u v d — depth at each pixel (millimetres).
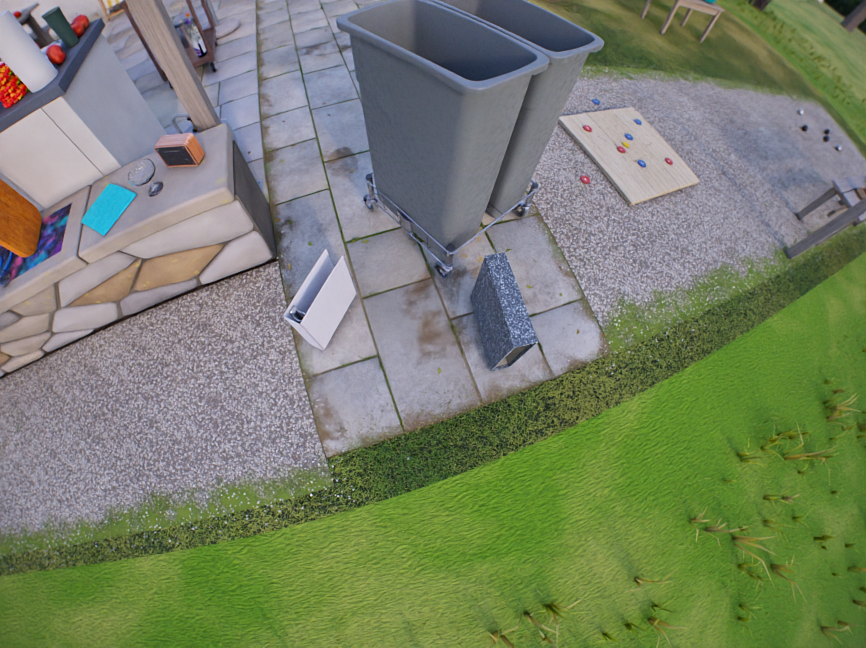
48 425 1065
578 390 1302
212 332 1280
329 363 1276
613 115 1855
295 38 2034
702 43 2720
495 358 1194
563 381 1310
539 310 1399
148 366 1210
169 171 941
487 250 1474
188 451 1121
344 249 1435
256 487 1108
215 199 943
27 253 769
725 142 1988
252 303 1331
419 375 1284
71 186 883
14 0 1672
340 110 1732
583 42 757
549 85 773
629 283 1476
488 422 1244
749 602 977
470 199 1024
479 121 707
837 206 1993
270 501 1096
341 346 1300
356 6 2254
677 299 1472
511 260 1466
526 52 663
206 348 1257
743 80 2519
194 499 1065
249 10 2259
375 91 820
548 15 764
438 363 1303
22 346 1013
